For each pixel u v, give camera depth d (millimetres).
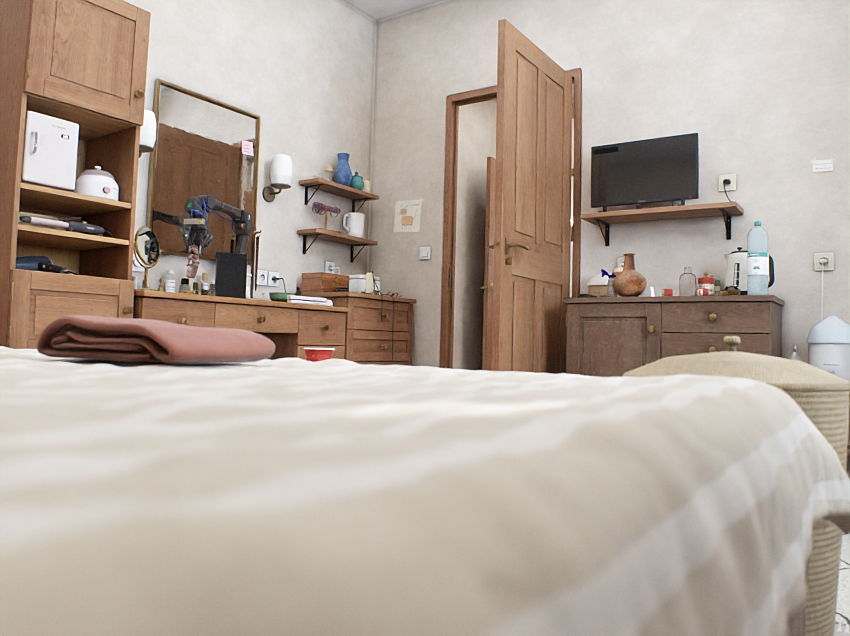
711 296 2930
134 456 267
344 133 4389
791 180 3137
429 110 4361
